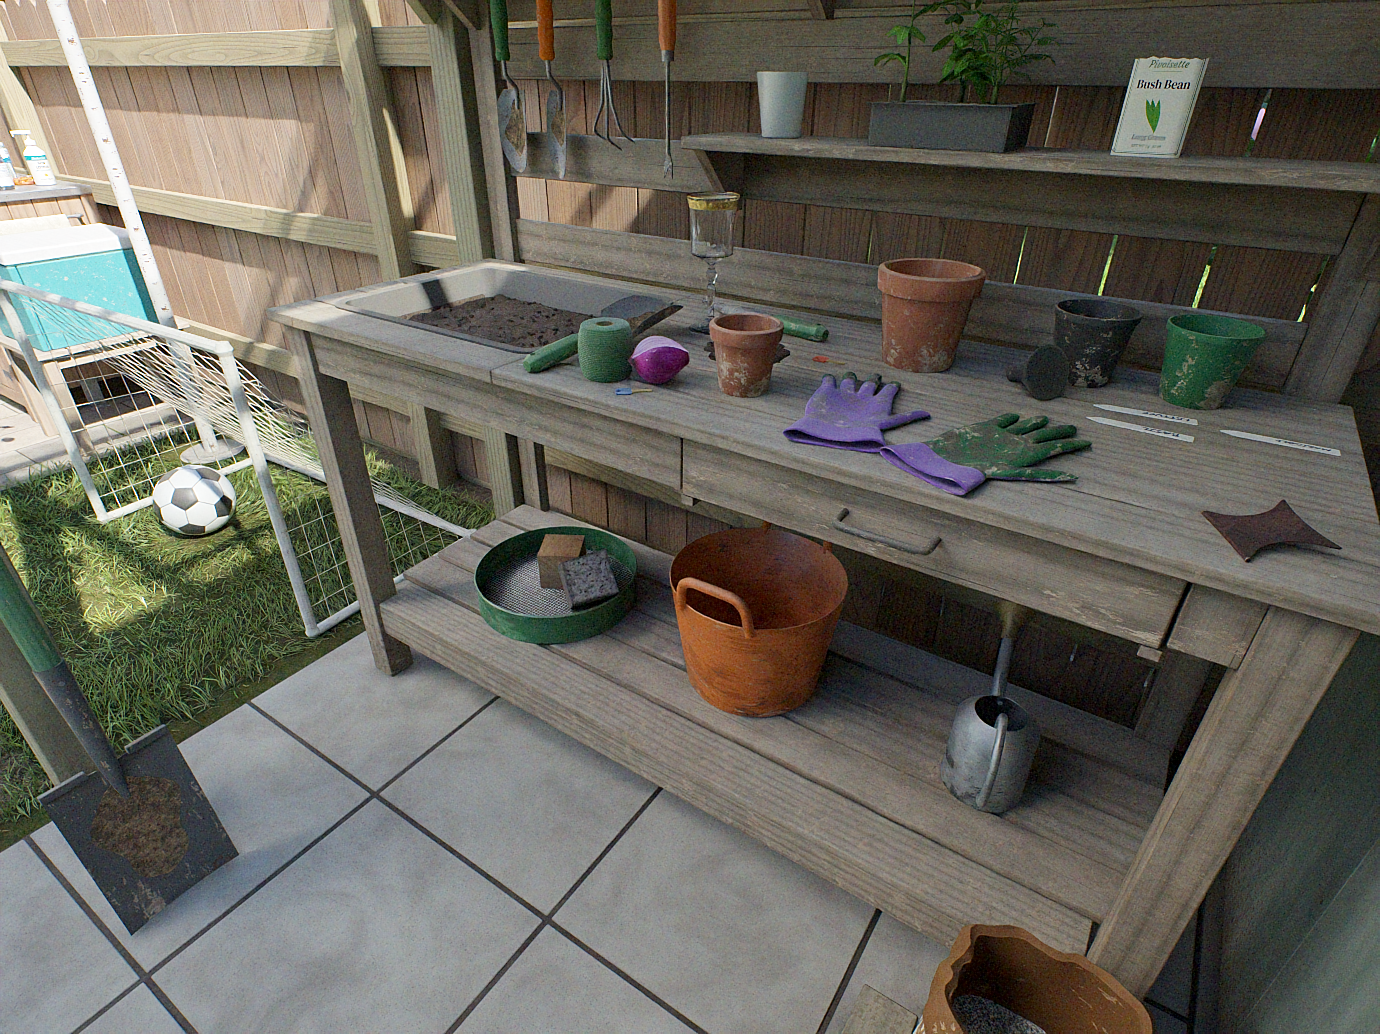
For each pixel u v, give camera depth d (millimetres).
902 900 1139
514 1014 1168
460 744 1637
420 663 1860
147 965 1228
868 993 1131
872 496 866
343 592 2119
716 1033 1146
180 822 1321
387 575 1711
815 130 1499
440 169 2114
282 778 1555
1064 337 1044
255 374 3223
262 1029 1148
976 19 1076
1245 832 1320
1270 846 1171
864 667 1550
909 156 1046
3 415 3190
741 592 1594
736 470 962
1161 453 878
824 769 1310
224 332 3182
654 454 1035
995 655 1777
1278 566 676
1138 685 1613
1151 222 1062
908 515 851
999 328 1235
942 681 1502
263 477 1701
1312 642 671
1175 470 841
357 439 1544
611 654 1566
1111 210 1082
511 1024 1156
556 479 2403
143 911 1283
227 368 1569
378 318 1336
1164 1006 1186
